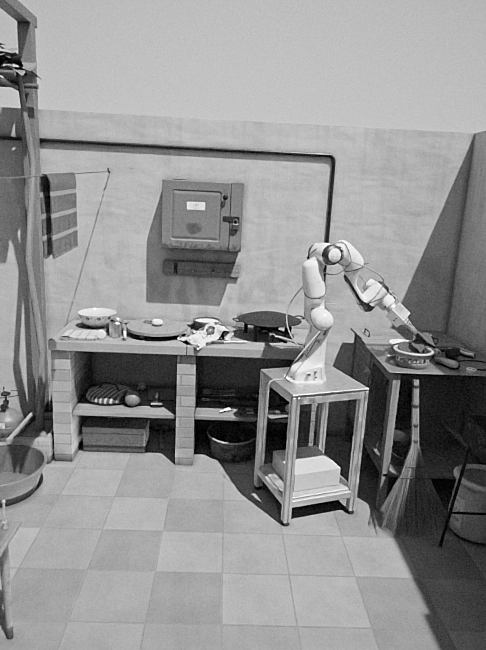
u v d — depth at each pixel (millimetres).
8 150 3415
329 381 2863
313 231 3580
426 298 3705
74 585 2324
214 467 3381
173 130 3410
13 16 3043
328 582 2419
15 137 3378
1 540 1870
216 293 3662
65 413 3287
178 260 3604
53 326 3689
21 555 2495
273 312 3448
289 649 2051
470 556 2649
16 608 2183
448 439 3425
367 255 3626
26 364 3748
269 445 3716
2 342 3707
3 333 3692
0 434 3547
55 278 3612
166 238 3399
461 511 2759
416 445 2795
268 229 3570
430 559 2611
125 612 2190
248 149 3432
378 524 2872
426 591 2395
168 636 2083
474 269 3382
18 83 3018
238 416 3353
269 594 2328
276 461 3049
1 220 3515
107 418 3606
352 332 3749
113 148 3427
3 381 3773
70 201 2542
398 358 2901
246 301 3680
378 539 2745
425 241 3613
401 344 2991
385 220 3574
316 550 2634
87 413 3312
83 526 2729
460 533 2772
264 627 2149
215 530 2750
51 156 3430
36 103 3286
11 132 3391
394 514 2771
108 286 3633
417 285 3682
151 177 3474
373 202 3545
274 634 2118
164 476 3245
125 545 2600
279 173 3487
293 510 2960
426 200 3550
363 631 2155
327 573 2477
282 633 2124
